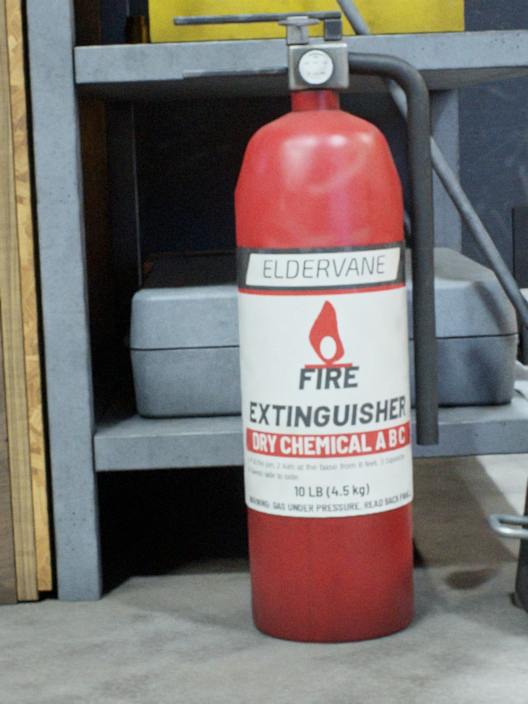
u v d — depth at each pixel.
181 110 2.339
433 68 1.444
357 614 1.335
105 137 2.328
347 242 1.302
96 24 2.246
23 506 1.477
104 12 2.243
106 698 1.228
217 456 1.480
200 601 1.474
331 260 1.300
